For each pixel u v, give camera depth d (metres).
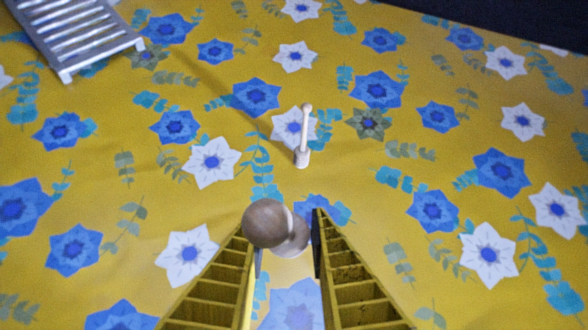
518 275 0.468
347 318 0.116
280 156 0.541
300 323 0.425
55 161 0.516
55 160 0.517
